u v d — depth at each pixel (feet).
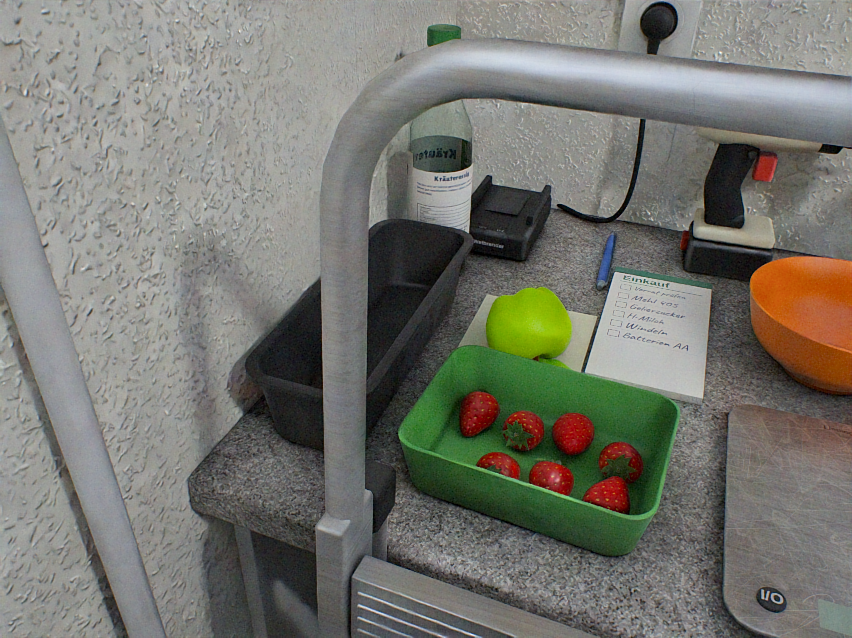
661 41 2.741
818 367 2.084
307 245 2.268
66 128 1.323
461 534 1.777
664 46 2.749
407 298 2.632
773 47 2.650
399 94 1.022
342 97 2.266
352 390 1.308
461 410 2.049
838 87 0.834
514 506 1.739
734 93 0.865
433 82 0.996
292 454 1.993
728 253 2.729
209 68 1.653
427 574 1.734
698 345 2.390
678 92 0.887
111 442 1.625
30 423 1.397
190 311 1.787
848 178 2.775
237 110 1.784
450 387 2.086
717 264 2.765
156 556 1.883
